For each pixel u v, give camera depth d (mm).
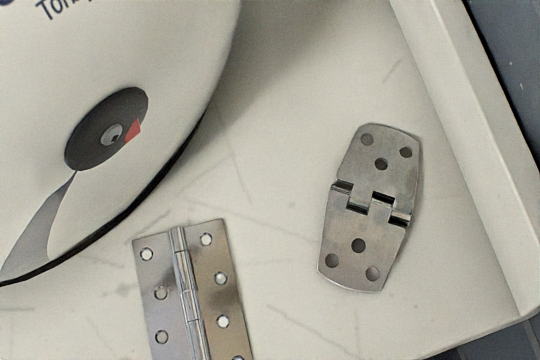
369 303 484
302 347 477
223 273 490
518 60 427
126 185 445
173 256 493
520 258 450
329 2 545
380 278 482
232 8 415
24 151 341
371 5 543
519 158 435
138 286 490
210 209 503
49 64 316
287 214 501
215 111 523
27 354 479
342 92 525
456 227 496
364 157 504
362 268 484
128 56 347
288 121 520
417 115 519
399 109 520
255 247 495
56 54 316
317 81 527
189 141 512
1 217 374
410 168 501
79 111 347
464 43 456
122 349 479
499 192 451
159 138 432
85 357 478
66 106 338
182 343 477
